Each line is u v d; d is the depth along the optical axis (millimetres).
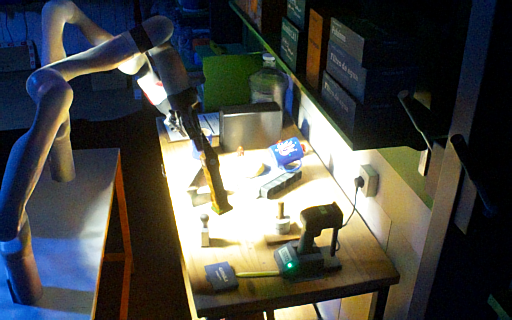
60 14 1773
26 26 5212
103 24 5410
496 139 861
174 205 1809
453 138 772
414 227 1457
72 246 1805
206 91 2413
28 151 1295
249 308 1437
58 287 1627
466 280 1018
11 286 1524
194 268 1536
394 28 1126
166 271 2795
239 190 1898
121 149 3925
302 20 1394
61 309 1546
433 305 1028
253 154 2125
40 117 1248
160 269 2807
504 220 894
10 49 5233
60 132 2079
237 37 3224
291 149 1906
